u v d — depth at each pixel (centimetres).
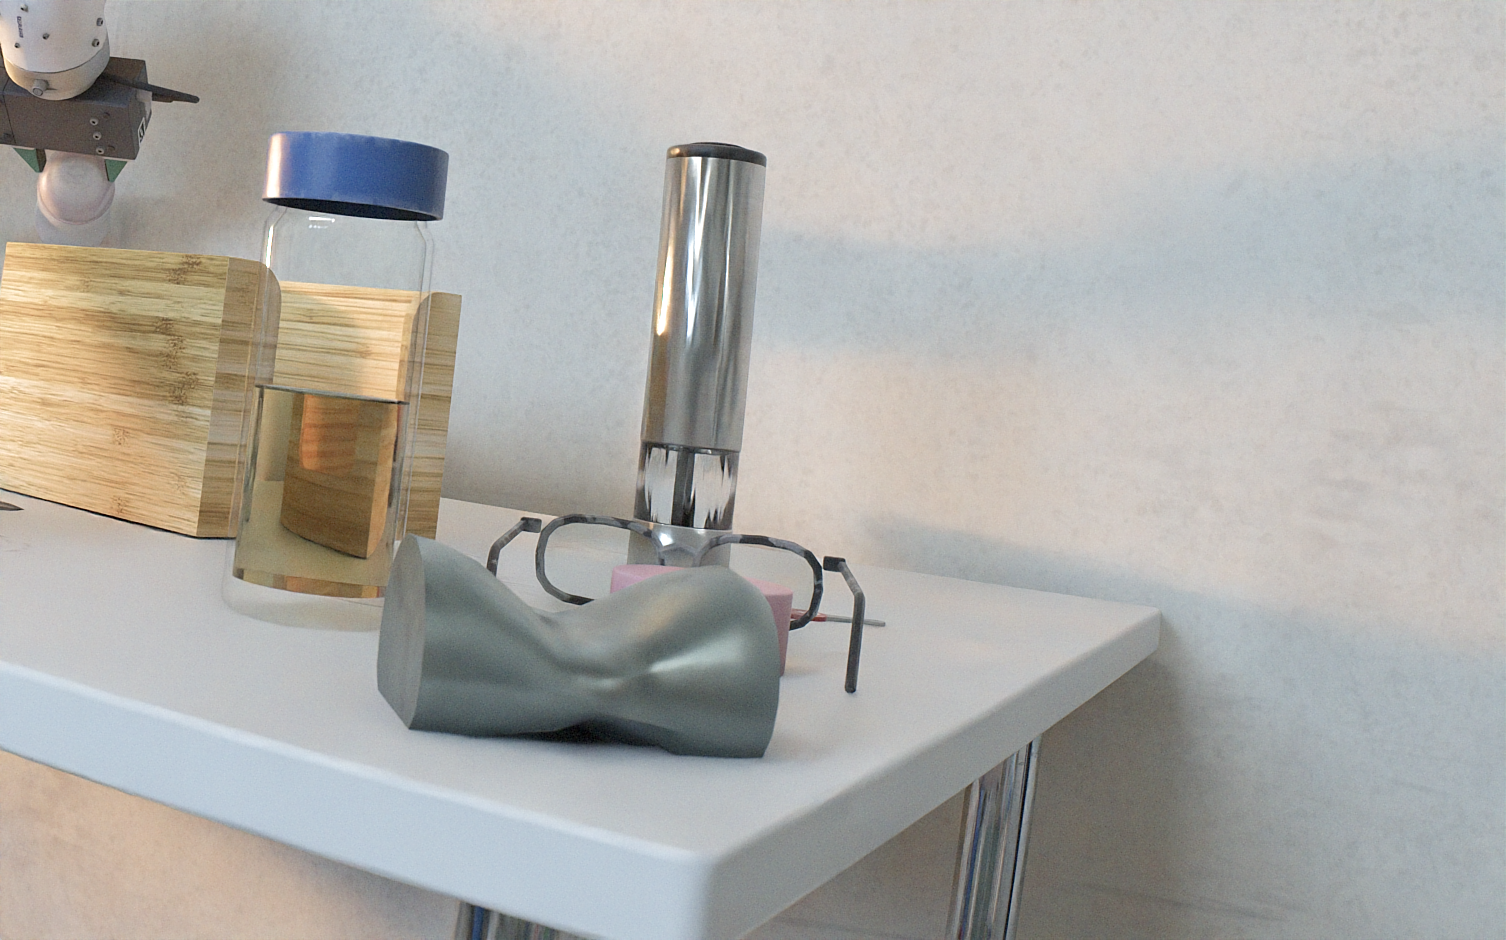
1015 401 103.0
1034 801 90.4
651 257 120.3
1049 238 103.1
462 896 38.3
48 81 124.3
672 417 84.3
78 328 91.6
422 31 135.1
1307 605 90.2
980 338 105.0
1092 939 94.6
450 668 44.4
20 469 93.6
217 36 148.1
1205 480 95.0
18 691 47.5
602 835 36.4
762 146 116.2
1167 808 93.3
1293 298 93.2
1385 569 87.7
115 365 88.9
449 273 130.5
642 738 44.8
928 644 70.6
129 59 129.0
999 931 89.1
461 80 132.3
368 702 48.1
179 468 84.0
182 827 138.3
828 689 57.2
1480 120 87.6
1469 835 82.4
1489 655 83.4
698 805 39.3
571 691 43.5
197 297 85.0
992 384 104.1
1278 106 95.1
